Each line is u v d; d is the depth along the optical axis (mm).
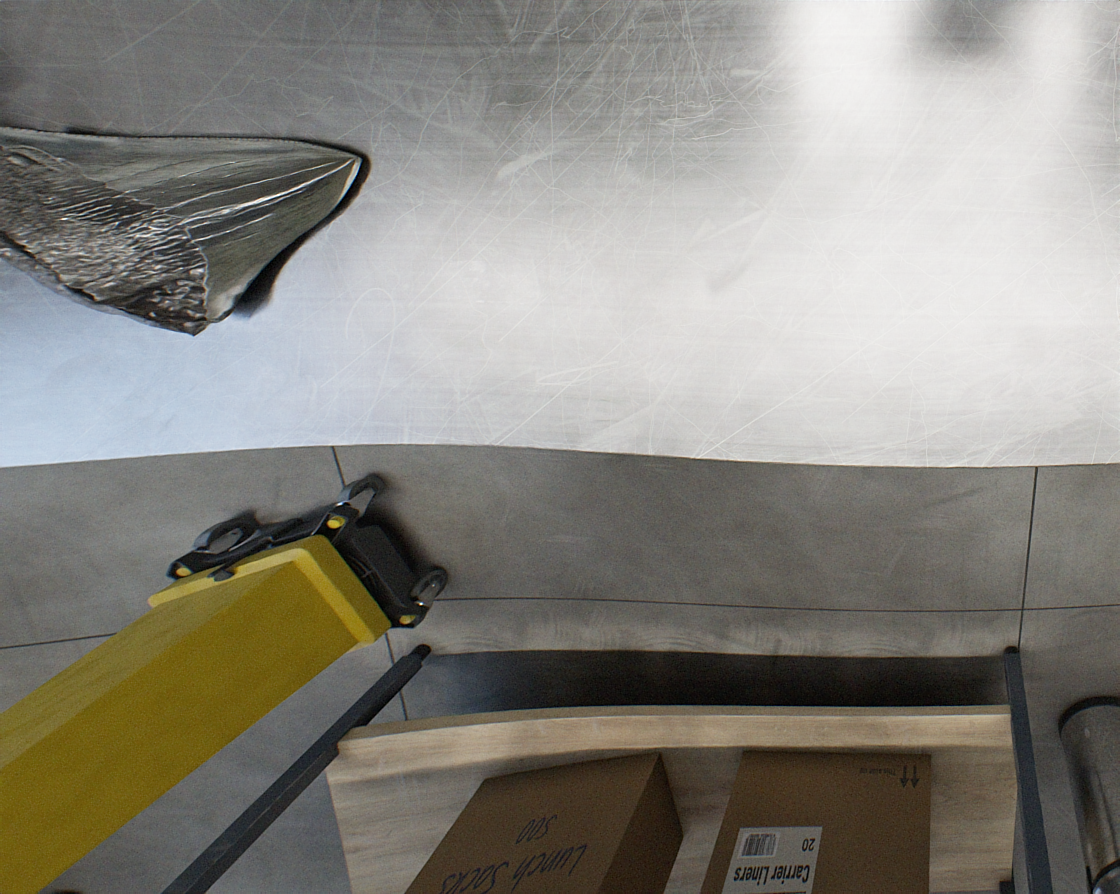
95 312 235
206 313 228
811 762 1279
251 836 1119
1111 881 1190
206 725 1030
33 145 210
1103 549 1391
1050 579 1410
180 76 213
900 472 1308
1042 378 257
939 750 1314
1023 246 242
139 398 245
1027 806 1103
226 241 219
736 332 247
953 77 224
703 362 250
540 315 242
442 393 251
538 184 228
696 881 1398
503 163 225
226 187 212
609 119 223
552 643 1422
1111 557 1399
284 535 1214
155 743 988
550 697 1469
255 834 1124
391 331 242
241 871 1550
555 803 1215
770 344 249
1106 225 241
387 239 231
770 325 247
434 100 218
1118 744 1412
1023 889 1743
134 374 243
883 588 1399
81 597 1318
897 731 1291
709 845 1370
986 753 1322
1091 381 258
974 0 217
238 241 220
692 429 258
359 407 251
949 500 1333
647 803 1227
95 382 243
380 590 1250
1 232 201
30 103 214
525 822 1193
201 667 1033
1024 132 230
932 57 222
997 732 1304
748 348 249
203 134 218
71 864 915
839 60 221
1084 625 1458
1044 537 1373
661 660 1448
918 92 225
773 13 216
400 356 245
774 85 222
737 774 1245
